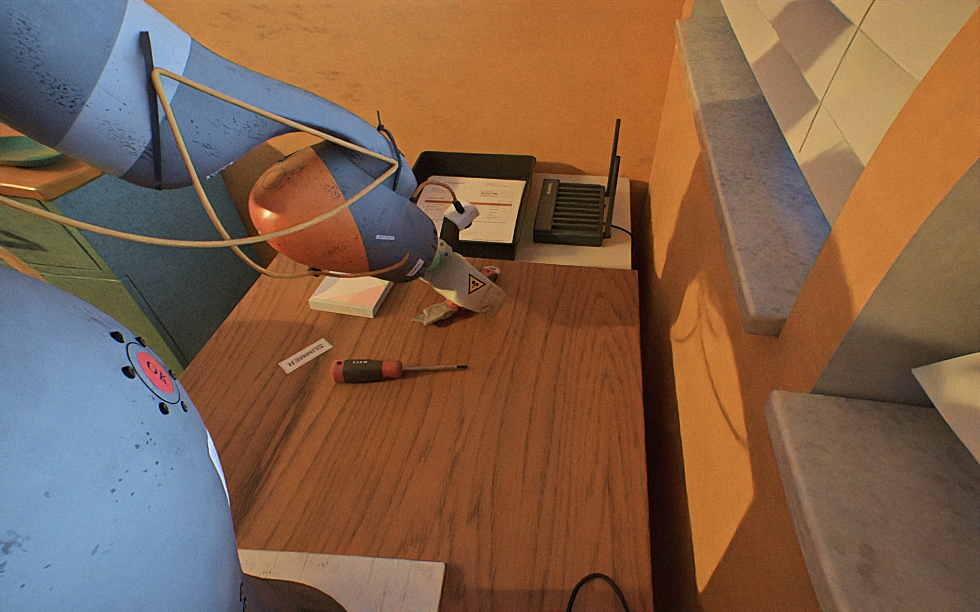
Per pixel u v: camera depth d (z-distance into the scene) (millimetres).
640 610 469
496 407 635
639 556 503
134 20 406
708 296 556
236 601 254
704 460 514
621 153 1145
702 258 599
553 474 568
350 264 570
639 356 690
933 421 289
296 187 512
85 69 387
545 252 966
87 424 157
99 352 173
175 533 184
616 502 543
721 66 696
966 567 239
